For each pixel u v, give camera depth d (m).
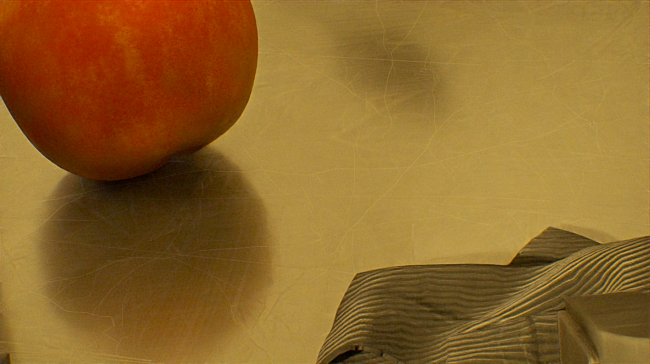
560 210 0.465
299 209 0.472
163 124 0.443
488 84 0.522
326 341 0.407
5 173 0.495
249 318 0.433
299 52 0.545
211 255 0.456
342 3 0.571
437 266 0.422
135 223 0.471
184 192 0.482
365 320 0.404
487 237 0.457
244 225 0.467
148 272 0.452
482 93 0.518
